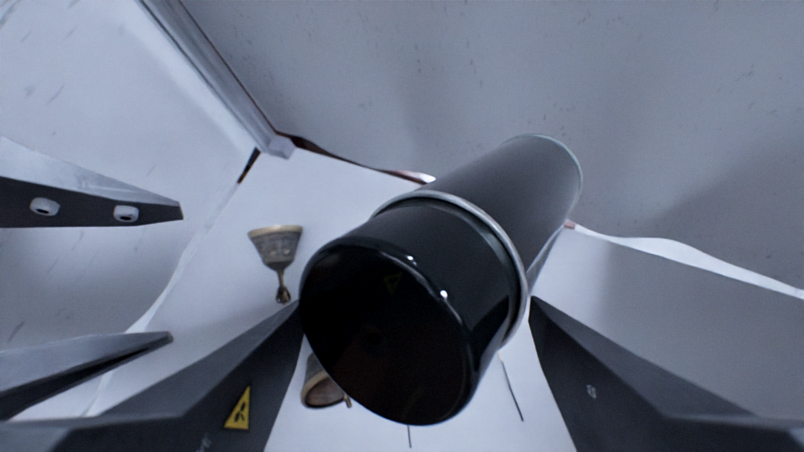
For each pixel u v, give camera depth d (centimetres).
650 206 41.2
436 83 38.2
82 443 5.1
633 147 34.5
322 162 62.4
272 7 38.3
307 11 36.6
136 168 47.8
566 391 9.8
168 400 7.3
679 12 23.7
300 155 63.8
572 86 32.6
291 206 59.7
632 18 25.6
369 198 57.9
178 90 50.1
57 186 10.4
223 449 8.1
